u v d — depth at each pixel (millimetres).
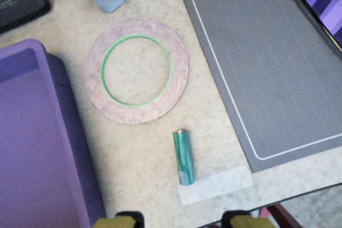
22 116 260
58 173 244
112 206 233
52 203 242
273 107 213
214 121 224
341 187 989
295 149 206
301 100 210
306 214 999
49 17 273
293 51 216
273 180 209
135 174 233
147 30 244
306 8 212
